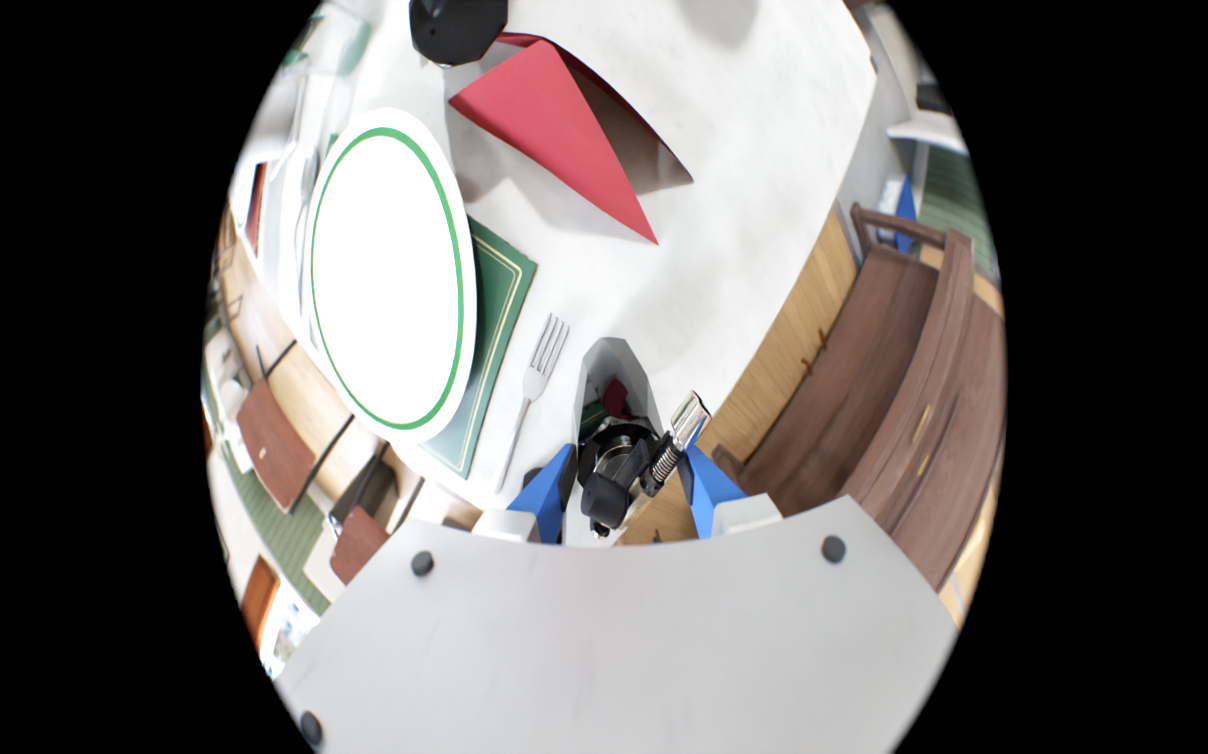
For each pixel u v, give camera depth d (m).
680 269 0.191
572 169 0.141
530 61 0.073
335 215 0.123
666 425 0.247
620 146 0.154
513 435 0.225
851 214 0.761
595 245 0.181
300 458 0.334
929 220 0.466
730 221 0.176
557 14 0.107
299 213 0.107
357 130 0.095
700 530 0.081
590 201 0.168
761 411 1.177
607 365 0.162
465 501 0.684
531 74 0.080
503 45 0.113
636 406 0.129
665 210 0.173
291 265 0.133
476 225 0.163
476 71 0.118
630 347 0.202
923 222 0.522
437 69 0.110
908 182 0.480
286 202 0.098
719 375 0.229
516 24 0.106
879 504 0.408
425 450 0.239
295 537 0.866
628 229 0.178
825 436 0.855
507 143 0.146
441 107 0.125
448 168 0.127
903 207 0.550
